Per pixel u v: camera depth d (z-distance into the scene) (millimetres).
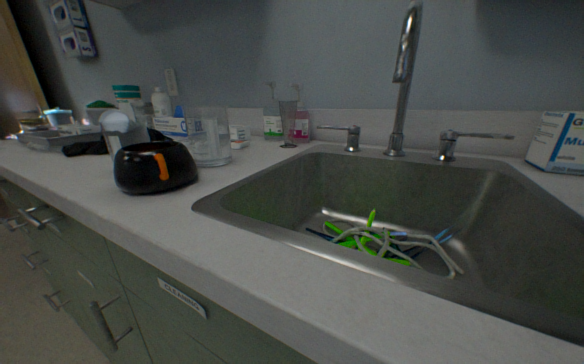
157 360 458
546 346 119
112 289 450
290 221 501
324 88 682
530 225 291
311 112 701
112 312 523
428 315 137
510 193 362
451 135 441
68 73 1491
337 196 564
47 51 1538
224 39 802
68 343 988
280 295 152
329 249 194
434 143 564
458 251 437
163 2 885
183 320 308
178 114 865
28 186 409
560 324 128
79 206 291
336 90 667
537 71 457
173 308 312
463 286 155
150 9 932
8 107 2909
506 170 398
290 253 193
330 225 506
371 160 499
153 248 215
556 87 451
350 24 593
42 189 362
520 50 459
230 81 850
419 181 462
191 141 429
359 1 567
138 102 947
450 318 135
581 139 357
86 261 483
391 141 501
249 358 245
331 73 658
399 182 482
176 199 302
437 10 501
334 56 638
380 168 494
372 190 516
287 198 478
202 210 266
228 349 265
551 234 251
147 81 1100
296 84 613
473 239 429
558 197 294
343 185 548
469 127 520
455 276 378
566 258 223
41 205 525
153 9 924
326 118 683
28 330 1047
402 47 322
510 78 479
